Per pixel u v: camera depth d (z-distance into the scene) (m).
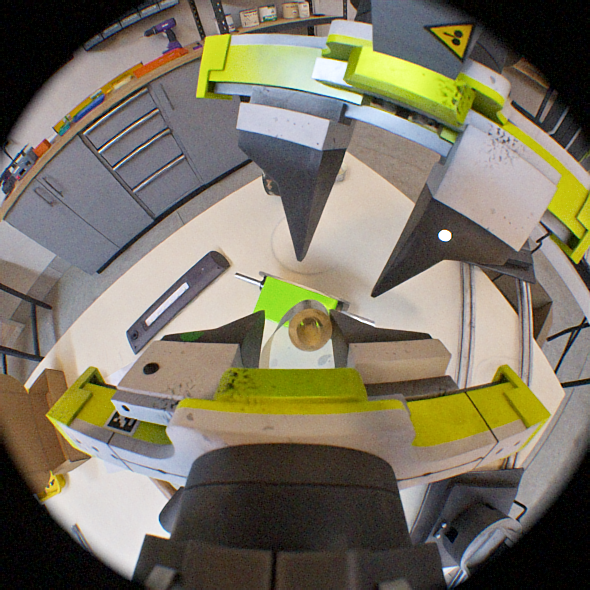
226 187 1.515
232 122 1.165
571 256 0.053
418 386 0.073
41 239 0.837
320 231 0.401
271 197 0.439
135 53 0.708
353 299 0.354
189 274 0.374
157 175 1.143
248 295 0.373
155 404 0.057
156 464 0.050
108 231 1.174
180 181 1.304
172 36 0.695
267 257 0.393
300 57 0.060
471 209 0.061
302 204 0.095
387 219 0.397
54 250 0.951
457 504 0.196
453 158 0.055
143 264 0.421
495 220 0.058
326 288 0.364
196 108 0.962
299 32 1.105
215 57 0.067
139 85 0.661
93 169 0.837
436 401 0.067
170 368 0.070
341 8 0.987
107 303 0.401
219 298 0.377
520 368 0.274
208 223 0.435
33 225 0.747
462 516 0.180
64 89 0.580
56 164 0.659
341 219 0.405
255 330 0.114
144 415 0.057
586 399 0.723
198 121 1.035
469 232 0.067
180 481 0.054
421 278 0.354
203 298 0.380
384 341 0.087
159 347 0.080
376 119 0.069
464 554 0.123
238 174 1.550
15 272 1.055
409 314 0.337
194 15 0.674
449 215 0.068
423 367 0.074
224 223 0.429
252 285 0.379
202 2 0.626
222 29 0.675
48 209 0.773
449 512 0.193
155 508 0.259
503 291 1.065
